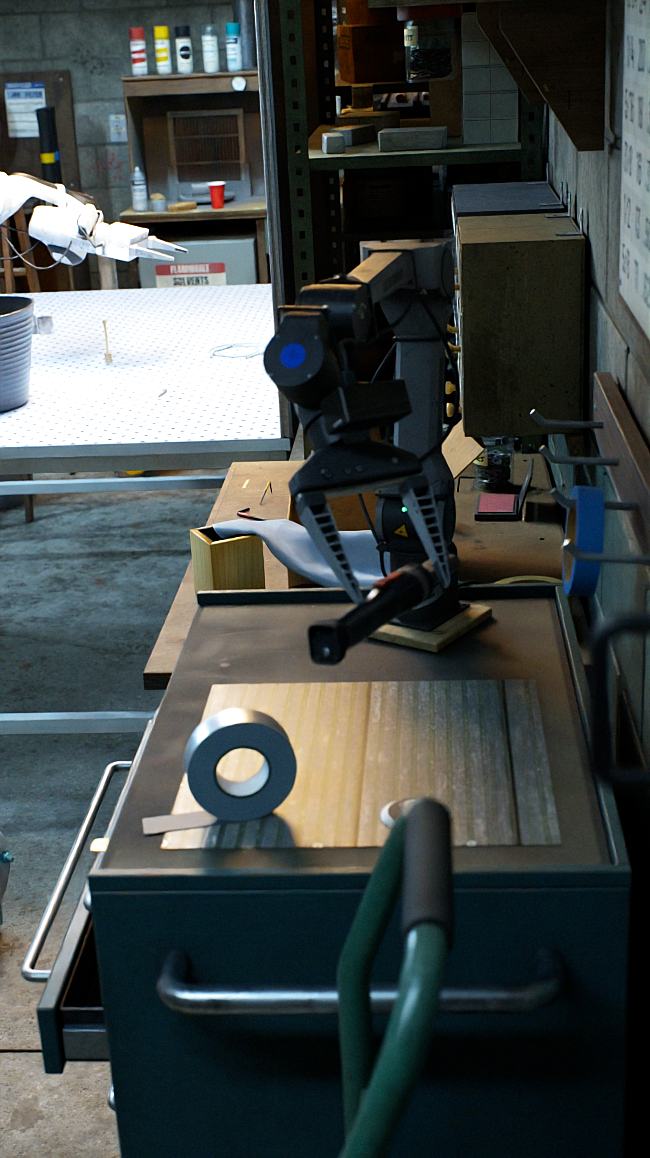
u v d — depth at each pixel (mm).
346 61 3754
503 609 1859
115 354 4006
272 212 2985
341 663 1730
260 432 3191
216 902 1303
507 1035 1333
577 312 2074
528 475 2564
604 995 1312
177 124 7148
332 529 1357
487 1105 1361
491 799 1417
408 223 3821
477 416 2134
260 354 3918
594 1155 1373
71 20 7199
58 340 4220
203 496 5680
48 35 7229
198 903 1305
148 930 1318
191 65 6777
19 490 5181
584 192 2109
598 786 1412
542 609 1853
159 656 2077
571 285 2062
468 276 2066
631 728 1729
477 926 1295
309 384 1353
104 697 4037
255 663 1742
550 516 2555
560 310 2074
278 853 1346
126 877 1300
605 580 1956
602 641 521
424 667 1708
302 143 2754
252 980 1329
